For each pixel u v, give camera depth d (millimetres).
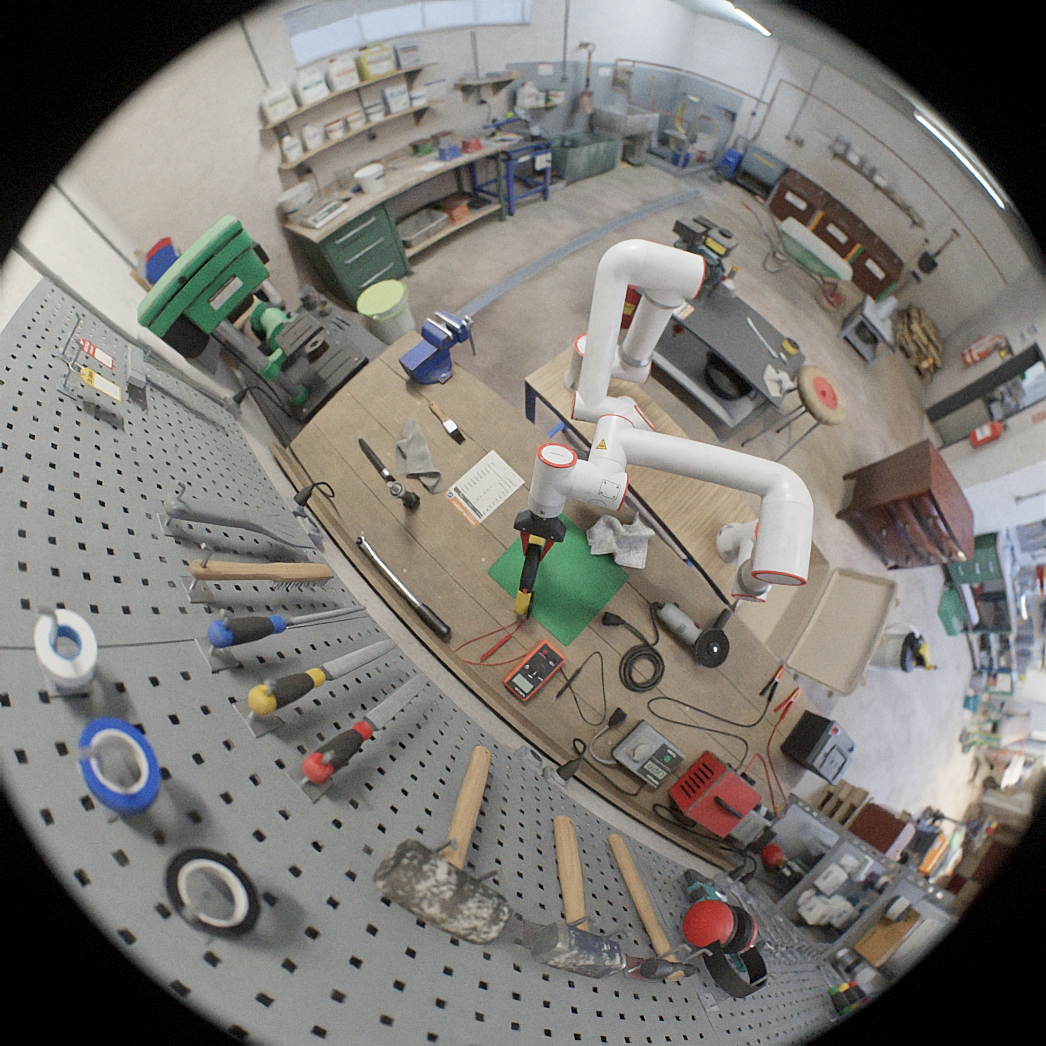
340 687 391
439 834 280
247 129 591
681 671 926
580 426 1148
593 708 912
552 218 2435
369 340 1252
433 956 119
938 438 2085
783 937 226
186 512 288
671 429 1147
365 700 414
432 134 1501
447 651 898
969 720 1388
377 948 103
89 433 179
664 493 1106
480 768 386
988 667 1278
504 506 1016
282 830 153
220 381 971
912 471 1209
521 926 199
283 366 1246
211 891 60
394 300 1811
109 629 130
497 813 392
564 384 1169
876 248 1845
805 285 2376
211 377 894
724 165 2596
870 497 1578
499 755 571
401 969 93
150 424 336
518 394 2065
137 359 308
